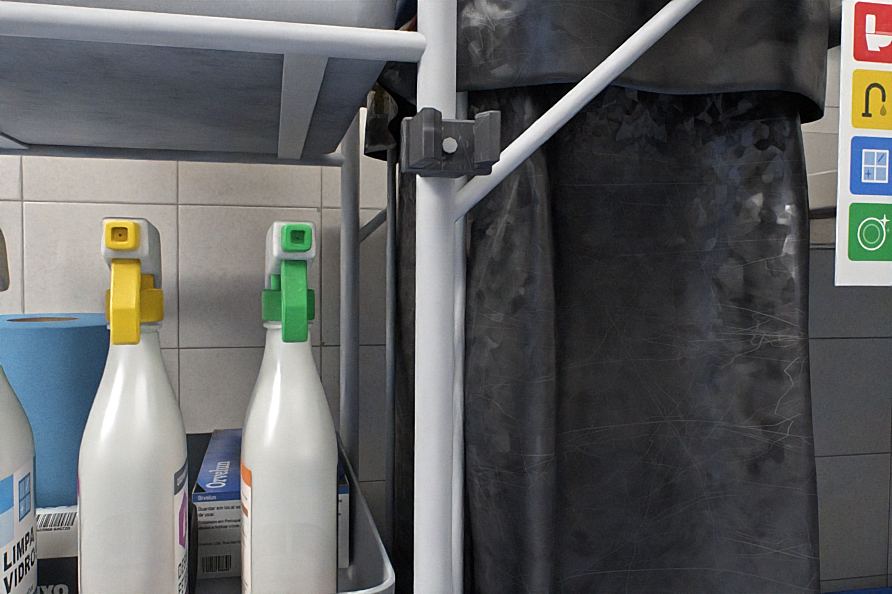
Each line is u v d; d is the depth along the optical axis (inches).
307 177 39.33
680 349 21.57
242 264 38.80
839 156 17.89
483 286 19.58
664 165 21.19
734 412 20.92
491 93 20.00
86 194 37.08
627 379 21.35
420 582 16.76
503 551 19.00
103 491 16.45
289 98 21.38
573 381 20.98
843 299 46.61
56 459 24.73
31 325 25.08
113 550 16.52
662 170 21.20
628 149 20.88
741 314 20.95
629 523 21.07
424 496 16.64
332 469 17.91
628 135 20.79
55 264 36.90
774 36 18.90
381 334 40.50
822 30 20.21
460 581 20.56
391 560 32.22
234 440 31.03
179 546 17.64
